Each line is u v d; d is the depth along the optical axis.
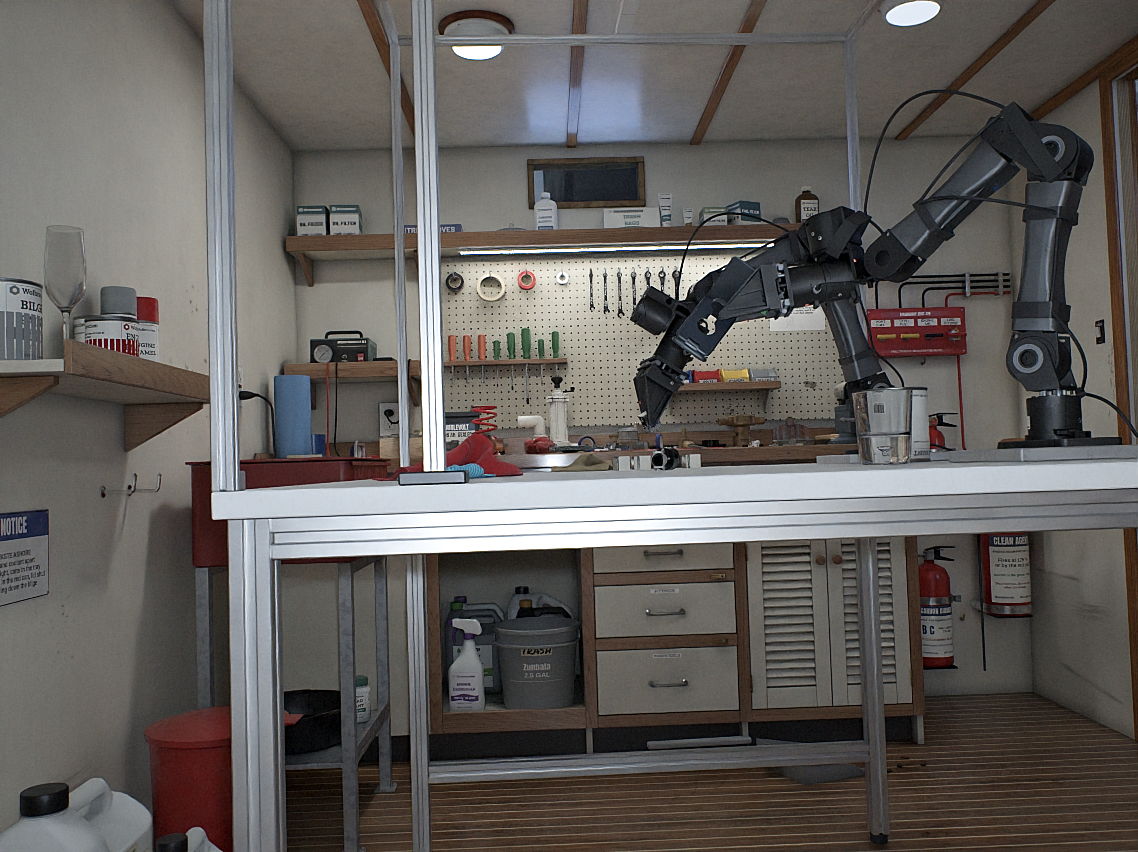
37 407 1.681
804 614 2.868
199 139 2.520
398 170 2.178
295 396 2.985
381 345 3.449
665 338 1.779
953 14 2.551
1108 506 0.902
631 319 1.779
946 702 3.348
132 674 2.024
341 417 3.435
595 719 2.835
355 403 3.438
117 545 1.973
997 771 2.608
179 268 2.354
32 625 1.642
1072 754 2.733
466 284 3.441
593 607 2.848
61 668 1.735
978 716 3.158
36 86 1.711
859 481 0.871
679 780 2.618
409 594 2.112
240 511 0.840
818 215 1.455
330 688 2.822
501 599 3.411
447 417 3.282
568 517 0.865
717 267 3.467
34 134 1.699
